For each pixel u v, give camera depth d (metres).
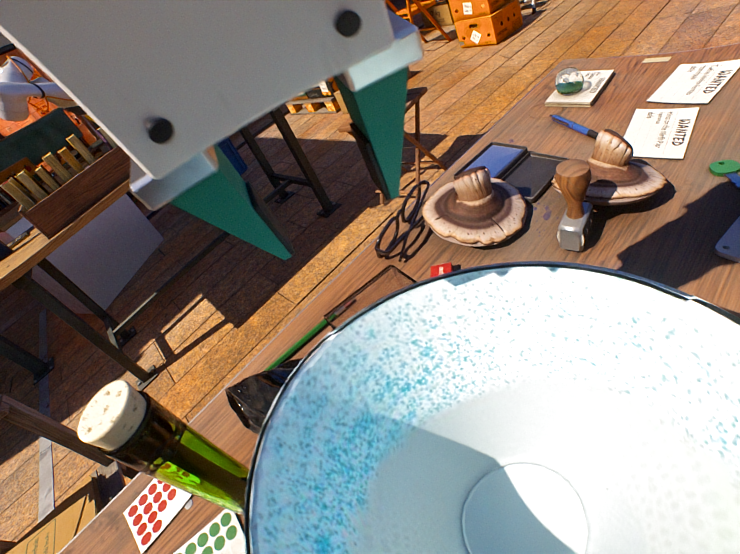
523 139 0.557
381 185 0.159
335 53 0.089
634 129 0.473
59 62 0.067
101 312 1.944
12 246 1.510
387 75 0.117
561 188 0.340
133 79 0.074
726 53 0.519
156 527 0.330
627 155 0.363
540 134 0.550
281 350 0.440
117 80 0.073
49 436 1.060
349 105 0.137
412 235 0.495
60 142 3.600
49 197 1.259
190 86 0.080
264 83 0.087
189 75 0.079
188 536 0.315
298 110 3.856
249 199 0.142
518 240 0.418
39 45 0.064
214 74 0.081
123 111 0.078
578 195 0.337
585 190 0.333
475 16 3.204
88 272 2.378
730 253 0.298
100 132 1.334
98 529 0.354
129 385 0.215
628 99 0.531
